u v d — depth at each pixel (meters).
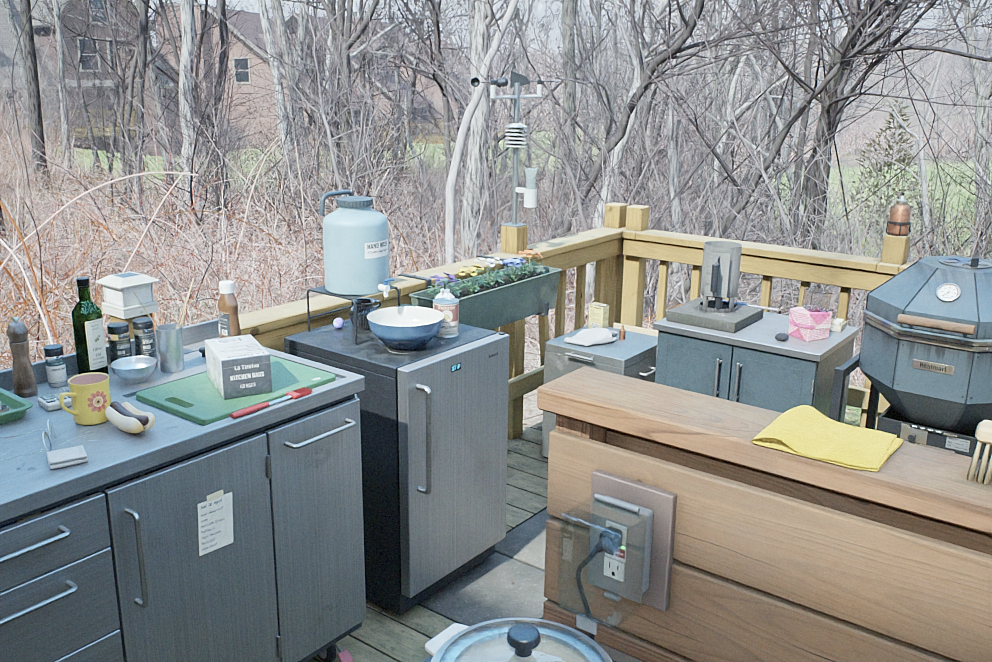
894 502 1.048
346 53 14.042
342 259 2.855
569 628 1.136
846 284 4.083
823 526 1.129
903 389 3.009
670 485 1.253
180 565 2.090
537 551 3.342
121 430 2.067
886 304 3.055
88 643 1.943
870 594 1.110
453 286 3.654
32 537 1.794
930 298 2.940
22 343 2.234
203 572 2.146
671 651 1.323
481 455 3.024
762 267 4.307
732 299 3.736
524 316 3.785
